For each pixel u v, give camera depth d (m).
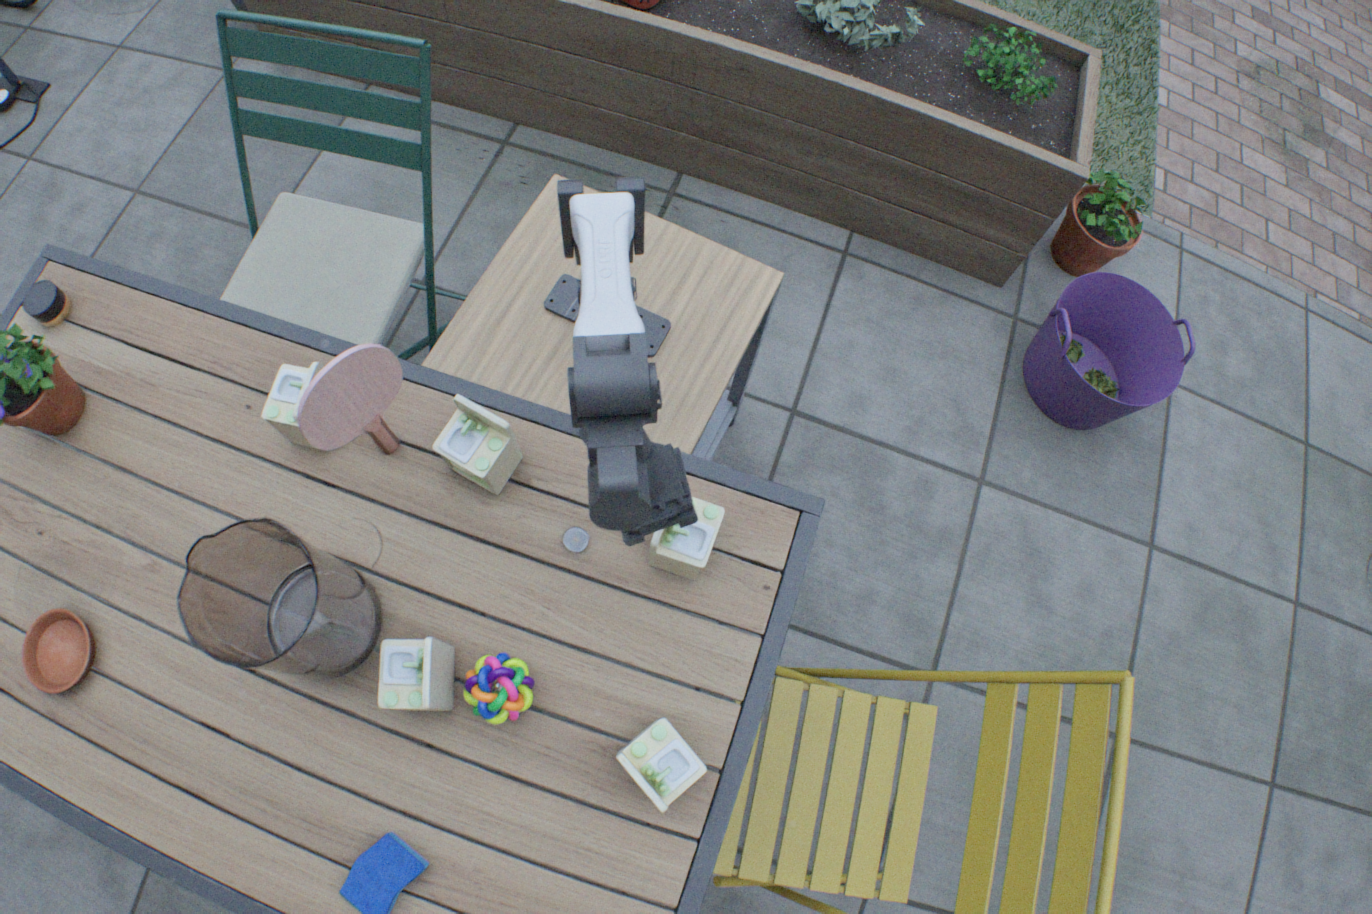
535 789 0.959
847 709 1.282
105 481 1.033
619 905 0.921
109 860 1.478
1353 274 2.287
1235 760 1.743
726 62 1.718
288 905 0.882
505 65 1.950
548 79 1.954
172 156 2.064
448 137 2.138
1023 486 1.930
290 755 0.944
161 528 1.020
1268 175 2.387
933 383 2.001
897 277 2.095
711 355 1.242
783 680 1.290
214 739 0.939
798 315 2.031
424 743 1.634
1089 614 1.838
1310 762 1.750
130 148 2.068
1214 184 2.337
